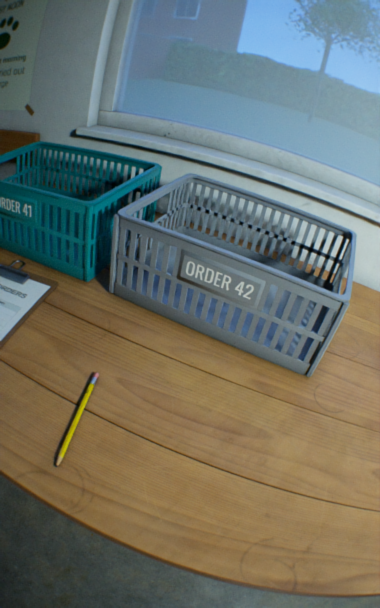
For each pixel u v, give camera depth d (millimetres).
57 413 483
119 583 827
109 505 388
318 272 924
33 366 540
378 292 905
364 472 470
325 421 549
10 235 816
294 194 893
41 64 910
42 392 506
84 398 507
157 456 462
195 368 604
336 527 390
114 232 636
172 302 663
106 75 927
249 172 876
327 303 539
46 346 579
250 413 546
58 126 1019
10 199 688
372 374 652
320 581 315
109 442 465
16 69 941
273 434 519
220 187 834
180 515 394
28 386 508
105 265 778
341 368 654
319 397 590
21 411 470
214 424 520
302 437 519
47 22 812
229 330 645
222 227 884
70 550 893
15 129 1077
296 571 333
